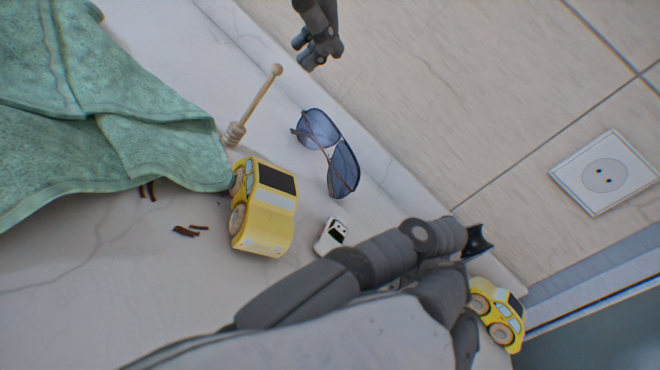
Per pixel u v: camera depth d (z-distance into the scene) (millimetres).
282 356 66
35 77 252
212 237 279
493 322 473
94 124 272
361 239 422
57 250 201
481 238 437
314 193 423
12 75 241
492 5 440
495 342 470
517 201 513
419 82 504
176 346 69
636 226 469
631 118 429
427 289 99
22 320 171
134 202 254
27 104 223
